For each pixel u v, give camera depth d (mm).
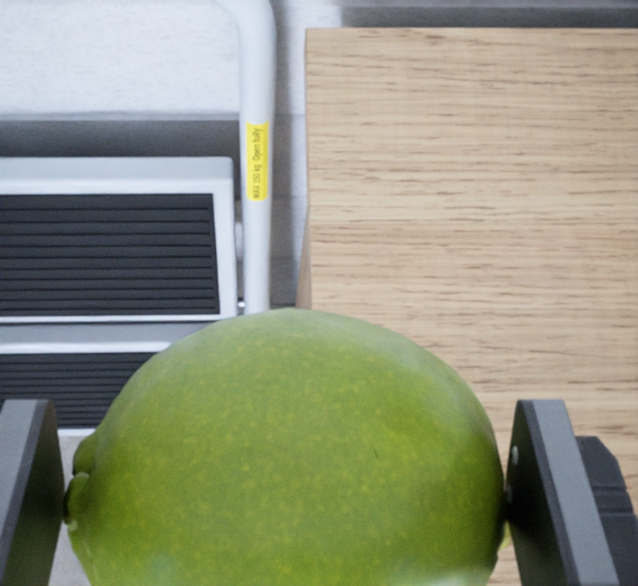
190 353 171
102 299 864
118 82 716
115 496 162
